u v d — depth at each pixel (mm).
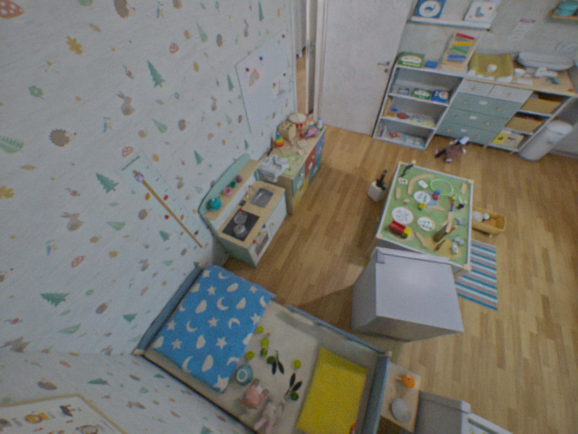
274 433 1393
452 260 1855
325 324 1599
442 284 1359
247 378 1501
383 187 2604
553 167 3035
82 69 847
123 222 1206
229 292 1830
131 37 954
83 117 899
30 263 903
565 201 2713
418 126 3275
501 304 2080
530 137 2913
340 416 1366
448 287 1348
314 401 1412
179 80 1221
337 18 2559
